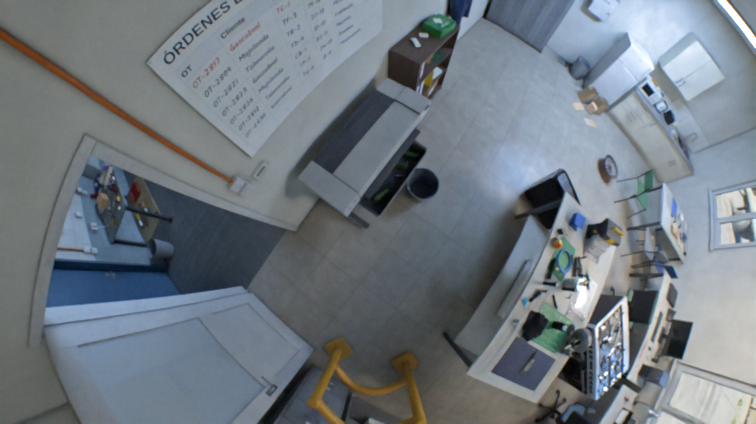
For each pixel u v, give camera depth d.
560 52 2.930
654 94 1.621
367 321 2.157
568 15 2.169
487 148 2.544
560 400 1.720
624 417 0.919
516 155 2.523
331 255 2.312
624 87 1.976
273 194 1.587
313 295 2.222
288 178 1.647
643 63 1.415
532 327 1.229
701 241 1.125
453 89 2.738
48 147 0.177
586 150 2.545
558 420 1.292
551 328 1.254
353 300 2.208
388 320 2.155
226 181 1.066
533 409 1.741
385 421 1.777
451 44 1.983
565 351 1.179
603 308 1.362
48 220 0.215
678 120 1.583
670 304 1.217
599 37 2.024
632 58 1.525
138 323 0.691
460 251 2.295
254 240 2.354
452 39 1.914
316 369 1.982
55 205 0.230
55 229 0.239
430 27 1.604
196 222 2.408
